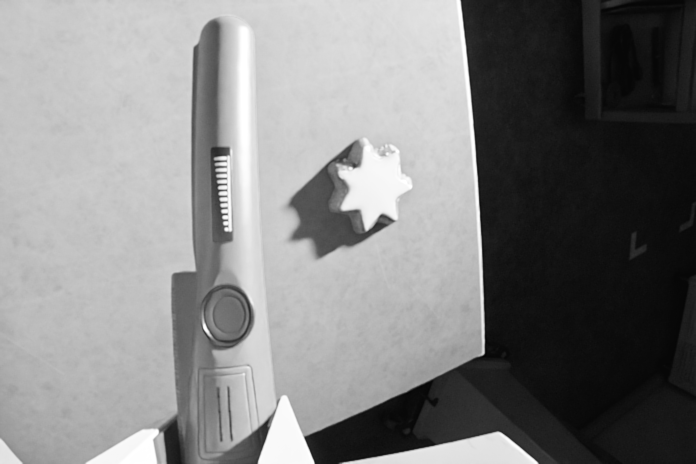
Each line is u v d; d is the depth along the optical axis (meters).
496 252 1.398
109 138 0.192
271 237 0.242
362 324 0.285
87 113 0.185
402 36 0.241
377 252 0.274
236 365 0.136
